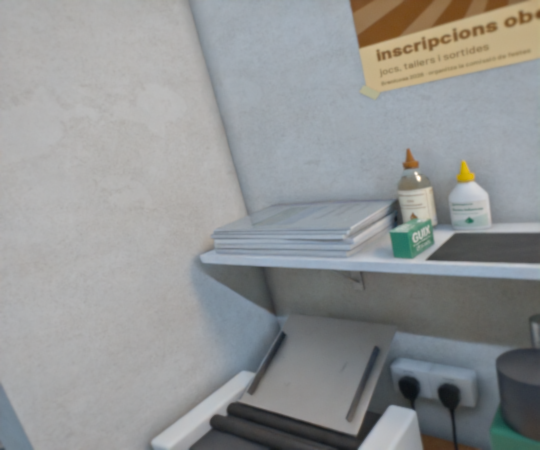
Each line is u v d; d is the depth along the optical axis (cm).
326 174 96.5
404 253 68.7
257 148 104.2
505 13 68.2
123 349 85.0
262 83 96.9
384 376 108.6
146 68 90.5
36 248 72.9
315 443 80.7
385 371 107.9
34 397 72.1
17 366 70.2
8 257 69.5
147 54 90.8
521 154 74.3
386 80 81.9
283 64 92.4
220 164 106.5
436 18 73.7
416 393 97.1
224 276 106.8
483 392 95.0
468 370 94.4
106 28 83.7
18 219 70.8
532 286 81.2
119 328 84.4
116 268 84.2
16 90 71.0
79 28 79.5
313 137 94.9
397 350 103.5
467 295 88.9
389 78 81.5
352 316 107.2
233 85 101.4
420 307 95.9
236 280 110.0
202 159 102.0
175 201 95.6
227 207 108.1
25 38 72.2
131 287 86.7
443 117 78.9
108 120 83.6
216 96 105.2
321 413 84.0
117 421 83.7
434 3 73.0
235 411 92.3
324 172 96.6
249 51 95.7
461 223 78.8
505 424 63.1
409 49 77.7
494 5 68.6
